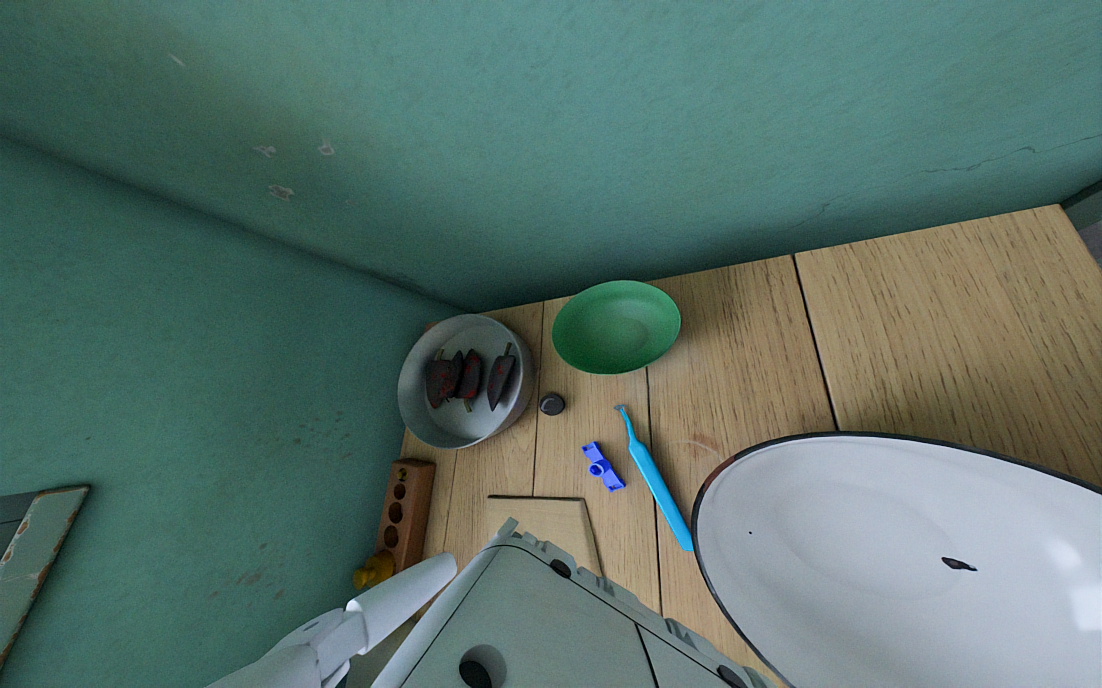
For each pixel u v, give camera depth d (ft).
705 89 0.576
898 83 0.556
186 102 0.627
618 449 0.900
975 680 0.443
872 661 0.491
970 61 0.518
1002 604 0.467
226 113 0.650
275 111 0.642
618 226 1.039
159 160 0.789
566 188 0.857
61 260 0.777
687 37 0.494
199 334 0.979
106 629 0.777
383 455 1.483
